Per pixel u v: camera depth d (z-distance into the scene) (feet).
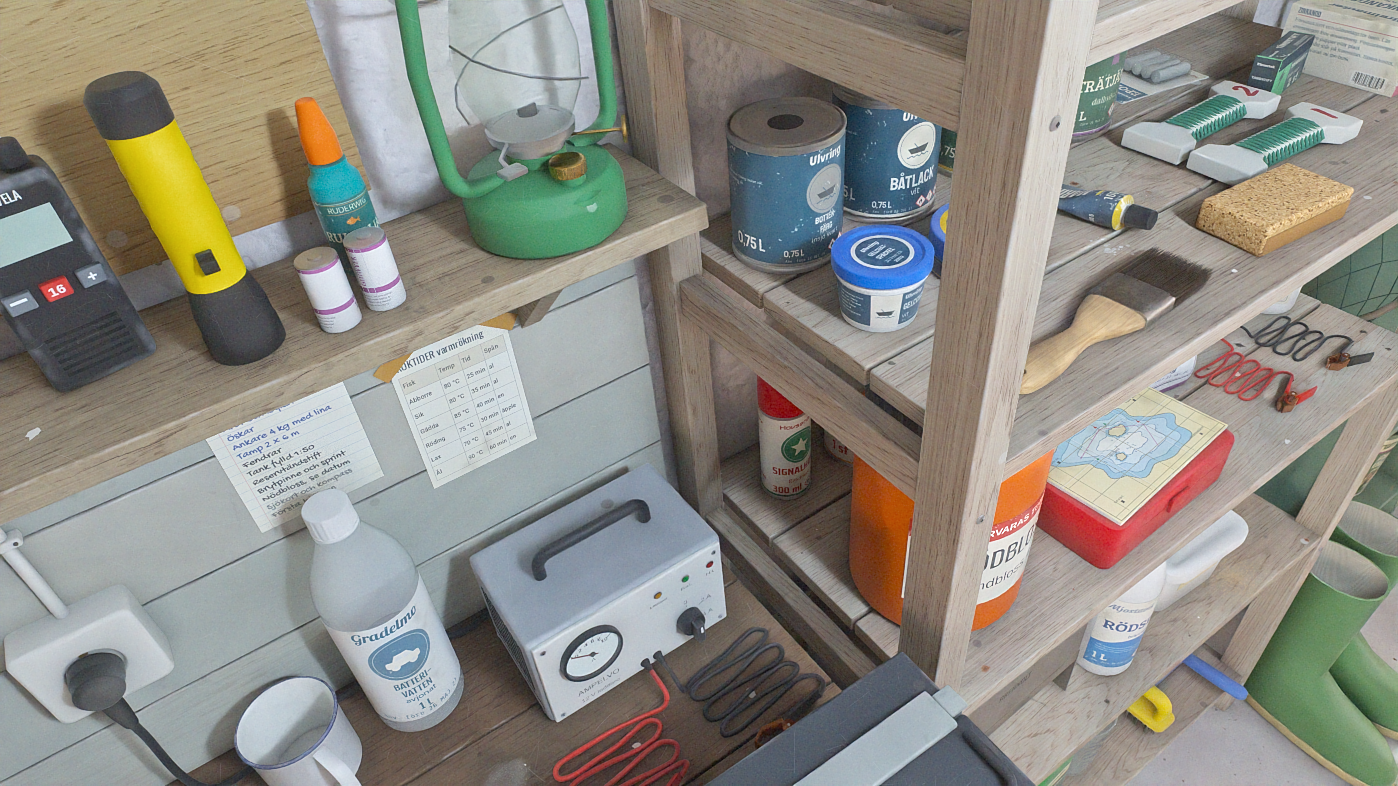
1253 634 5.021
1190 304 2.286
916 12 1.593
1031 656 2.733
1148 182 2.765
